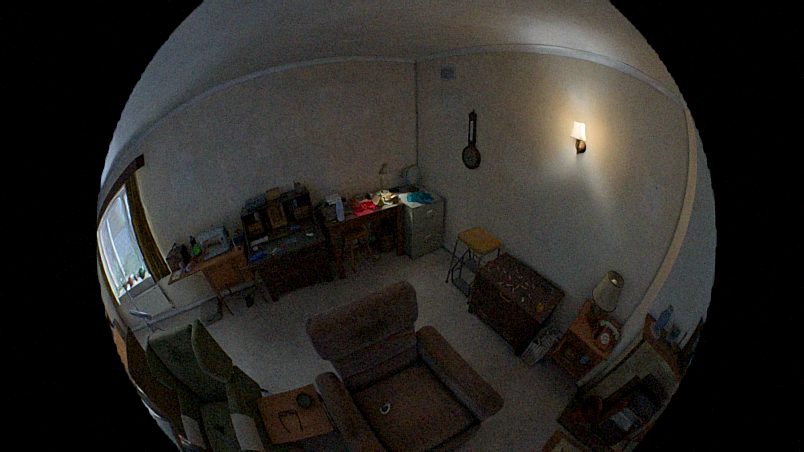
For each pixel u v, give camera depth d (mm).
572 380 1285
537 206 1693
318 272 2408
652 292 692
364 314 995
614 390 739
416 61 2206
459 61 1727
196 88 855
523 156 1646
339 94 2037
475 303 2032
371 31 1112
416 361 1372
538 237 1773
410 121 2665
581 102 969
